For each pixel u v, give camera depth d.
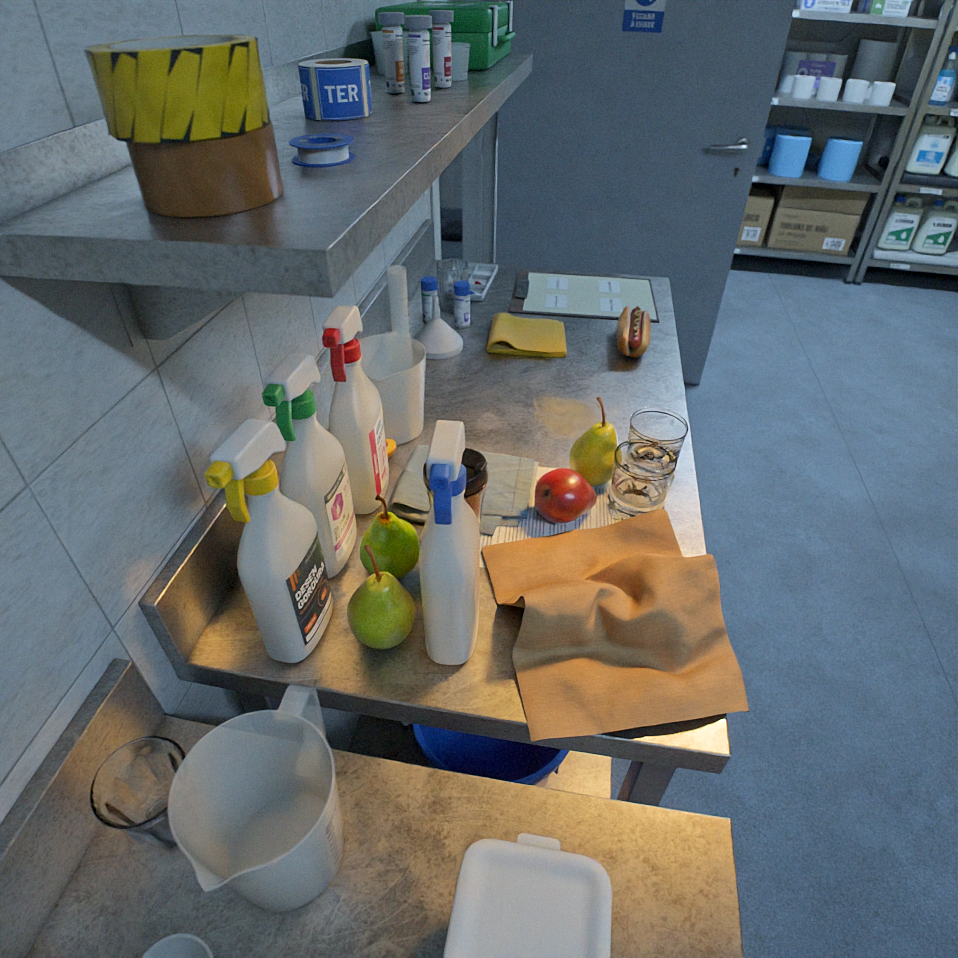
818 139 3.748
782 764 1.498
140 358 0.579
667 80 2.097
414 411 1.054
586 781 1.223
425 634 0.664
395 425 1.022
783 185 3.834
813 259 3.722
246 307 0.756
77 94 0.463
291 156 0.542
